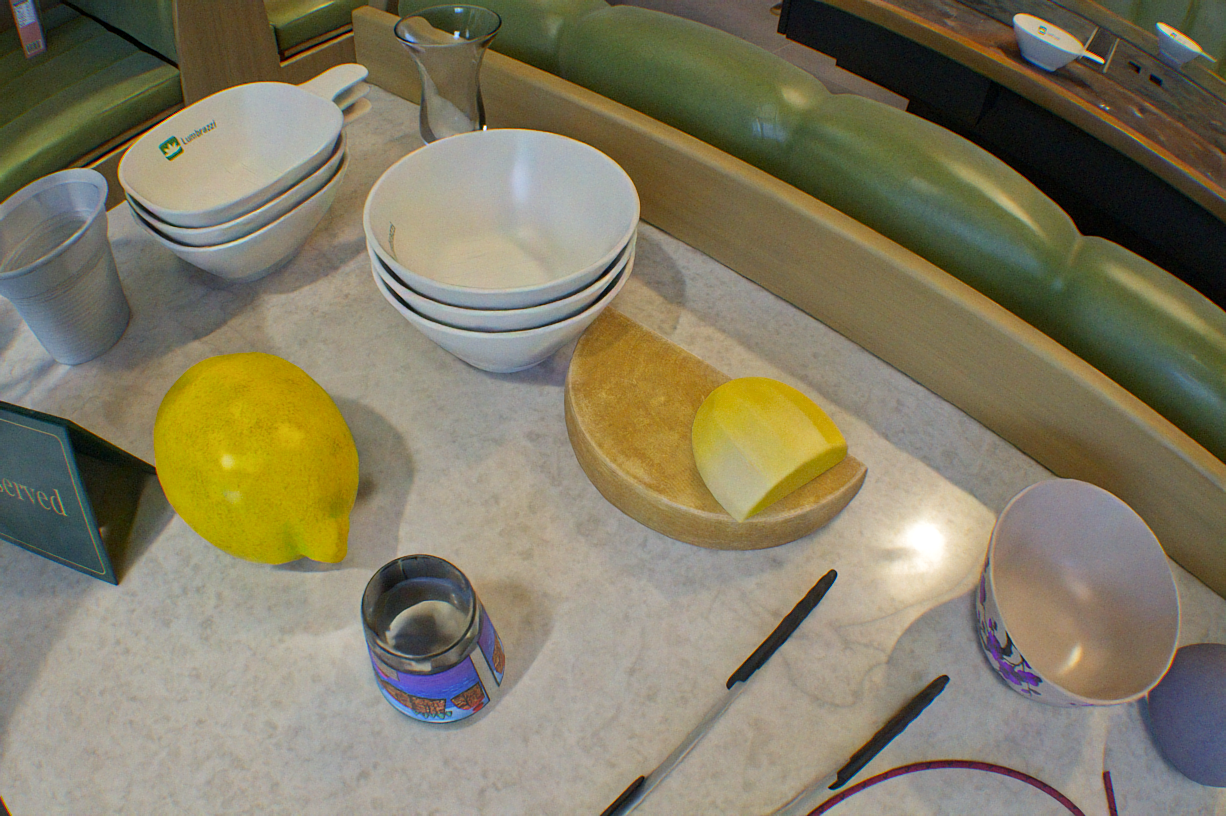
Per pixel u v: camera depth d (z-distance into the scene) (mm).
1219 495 263
